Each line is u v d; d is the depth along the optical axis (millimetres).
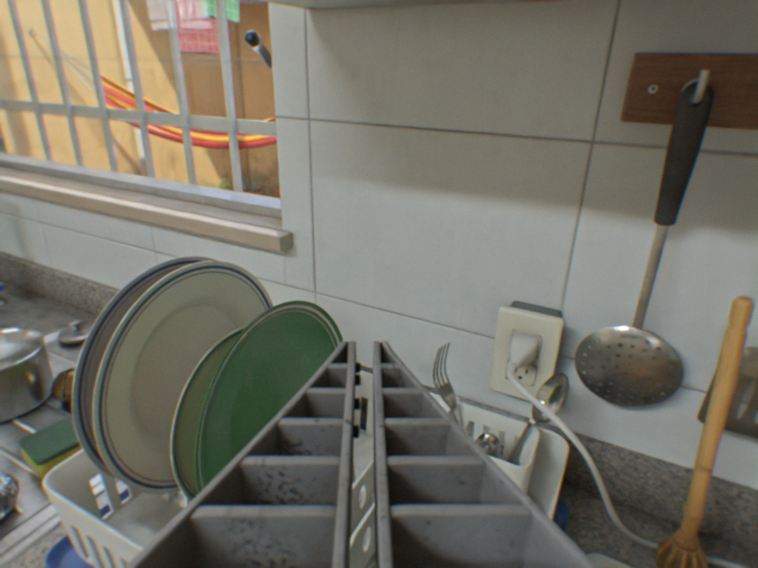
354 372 123
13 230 1111
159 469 522
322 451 104
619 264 534
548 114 515
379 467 88
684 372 541
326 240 708
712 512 559
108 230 944
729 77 422
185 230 797
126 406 479
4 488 578
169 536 73
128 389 479
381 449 93
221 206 844
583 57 483
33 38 3339
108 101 3492
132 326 468
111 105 3498
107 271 993
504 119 537
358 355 755
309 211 704
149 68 4138
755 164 449
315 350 570
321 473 90
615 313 554
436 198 606
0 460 659
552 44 491
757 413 521
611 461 596
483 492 93
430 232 626
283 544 80
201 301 554
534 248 571
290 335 527
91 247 990
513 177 554
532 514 79
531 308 579
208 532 79
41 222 1047
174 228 853
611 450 595
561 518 581
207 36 3060
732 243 479
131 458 489
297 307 518
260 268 789
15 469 645
